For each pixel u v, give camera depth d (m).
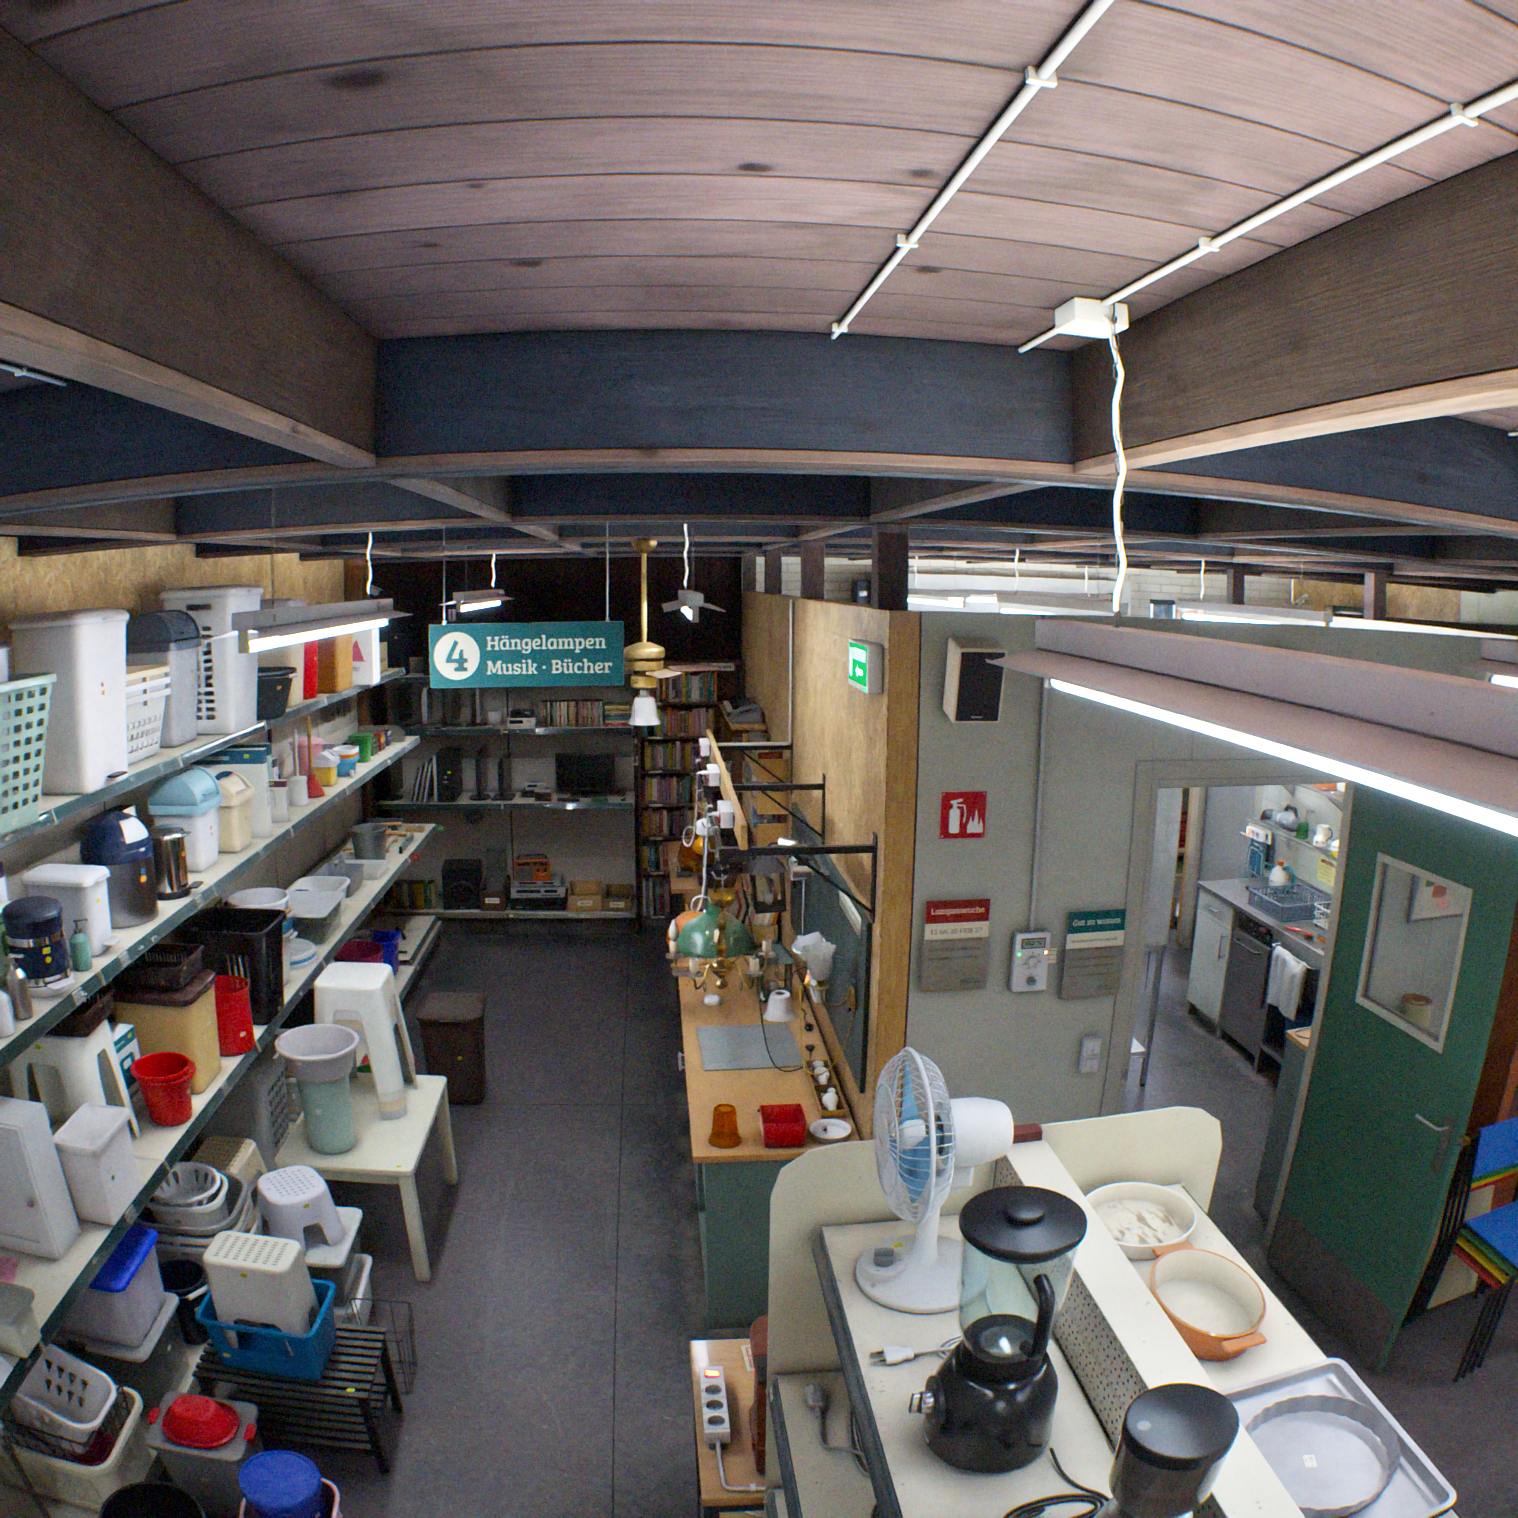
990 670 3.088
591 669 3.378
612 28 0.612
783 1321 1.737
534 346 1.568
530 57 0.648
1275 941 5.426
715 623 8.549
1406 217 0.754
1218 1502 0.832
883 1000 3.404
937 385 1.631
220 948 3.933
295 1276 2.683
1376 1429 0.996
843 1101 3.905
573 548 6.200
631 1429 3.045
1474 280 0.681
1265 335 1.046
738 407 1.611
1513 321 0.642
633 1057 6.098
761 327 1.575
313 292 1.191
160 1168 2.854
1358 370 0.880
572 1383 3.272
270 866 5.665
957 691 3.108
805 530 4.775
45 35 0.458
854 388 1.621
